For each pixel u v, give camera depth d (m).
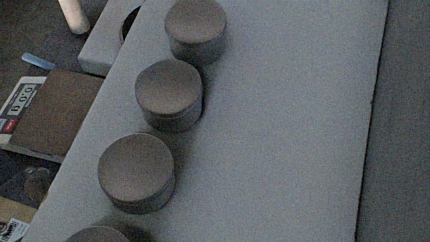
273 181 0.421
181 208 0.410
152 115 0.422
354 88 0.470
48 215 0.411
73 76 1.045
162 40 0.510
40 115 0.995
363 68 0.482
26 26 2.416
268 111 0.459
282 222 0.401
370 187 0.385
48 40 1.218
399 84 0.371
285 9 0.528
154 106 0.417
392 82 0.400
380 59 0.491
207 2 0.481
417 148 0.281
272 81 0.477
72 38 1.220
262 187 0.418
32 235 0.403
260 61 0.491
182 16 0.473
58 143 0.959
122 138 0.401
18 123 1.024
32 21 2.433
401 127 0.331
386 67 0.445
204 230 0.399
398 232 0.281
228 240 0.394
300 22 0.517
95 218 0.408
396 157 0.325
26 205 0.983
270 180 0.421
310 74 0.480
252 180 0.422
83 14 1.185
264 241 0.393
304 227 0.398
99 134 0.451
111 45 1.115
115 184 0.380
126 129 0.453
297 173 0.424
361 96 0.465
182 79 0.432
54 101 1.012
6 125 1.030
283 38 0.506
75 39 1.218
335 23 0.515
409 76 0.345
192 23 0.468
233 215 0.405
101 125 0.457
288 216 0.404
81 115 0.992
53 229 0.405
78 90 1.025
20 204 0.985
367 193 0.392
